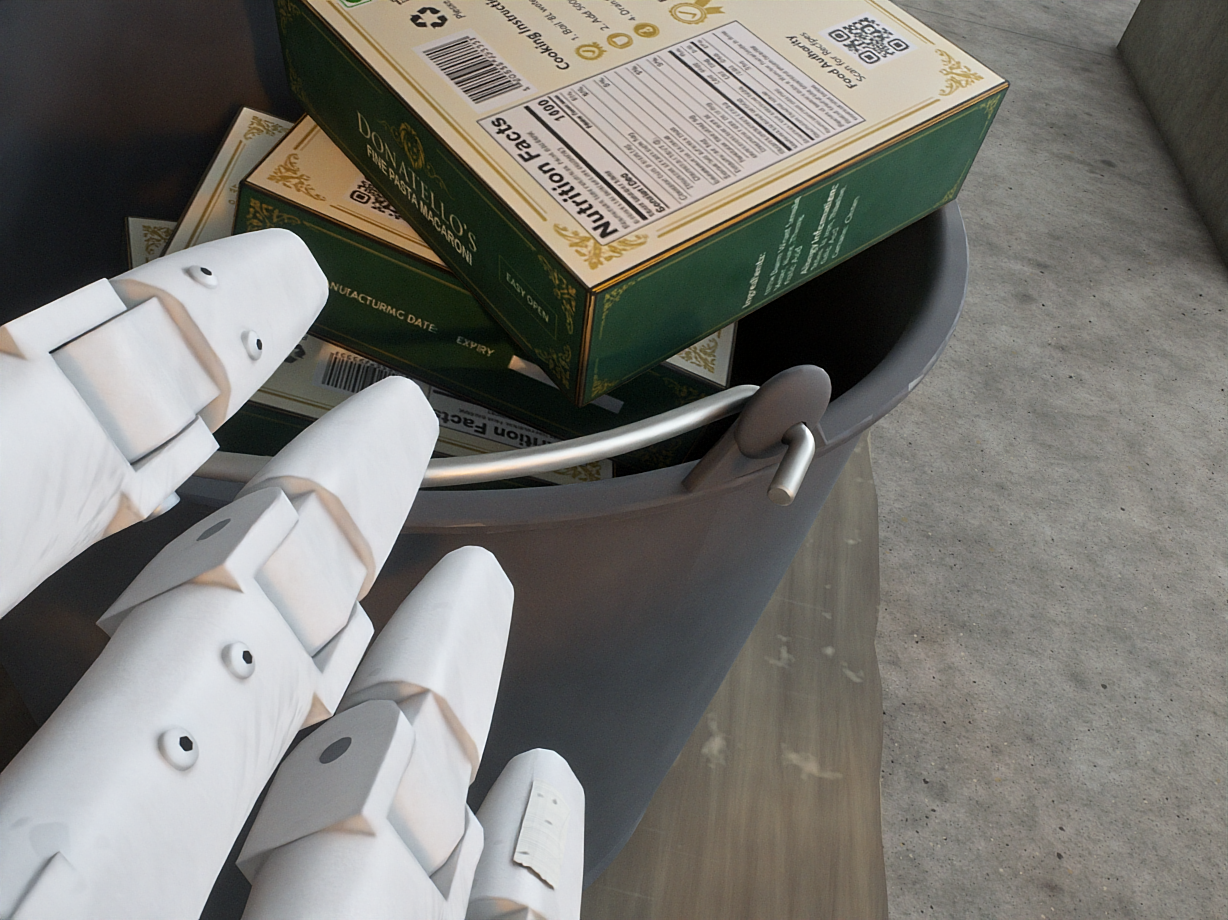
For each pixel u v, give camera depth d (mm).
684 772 445
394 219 258
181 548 81
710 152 225
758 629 509
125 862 52
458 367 271
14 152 326
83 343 68
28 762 56
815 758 462
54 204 348
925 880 1125
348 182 262
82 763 55
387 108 232
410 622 101
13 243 336
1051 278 2129
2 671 424
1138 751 1301
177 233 280
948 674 1336
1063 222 2322
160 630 67
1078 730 1308
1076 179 2500
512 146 220
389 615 198
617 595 214
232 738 64
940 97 245
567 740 259
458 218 230
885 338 284
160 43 355
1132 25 3184
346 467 93
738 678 485
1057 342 1957
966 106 245
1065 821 1209
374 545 92
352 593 87
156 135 372
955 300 246
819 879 421
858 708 485
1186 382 1936
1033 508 1600
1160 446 1775
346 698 93
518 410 278
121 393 70
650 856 416
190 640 66
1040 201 2378
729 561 231
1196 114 2624
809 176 224
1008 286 2075
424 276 254
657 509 182
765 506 222
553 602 206
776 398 174
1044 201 2382
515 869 95
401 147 236
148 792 56
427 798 84
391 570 188
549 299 213
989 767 1244
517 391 273
